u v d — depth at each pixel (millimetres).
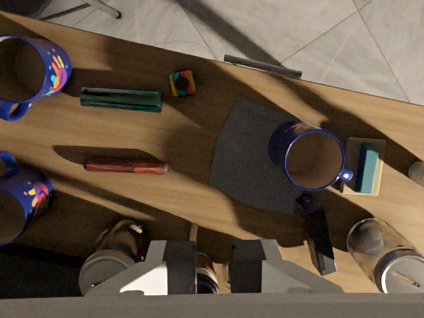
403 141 653
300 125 588
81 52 609
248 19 1329
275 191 660
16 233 586
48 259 635
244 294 87
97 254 542
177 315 79
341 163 554
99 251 545
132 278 108
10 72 591
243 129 638
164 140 639
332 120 642
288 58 1358
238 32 1336
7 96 538
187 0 1311
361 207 672
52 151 637
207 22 1327
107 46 608
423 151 657
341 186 655
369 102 638
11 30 600
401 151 656
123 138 636
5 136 630
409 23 1350
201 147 643
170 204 660
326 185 555
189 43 1338
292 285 109
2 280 672
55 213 657
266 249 127
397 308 82
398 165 660
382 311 81
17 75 605
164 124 634
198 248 677
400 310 81
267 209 661
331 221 676
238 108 632
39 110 624
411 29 1354
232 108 633
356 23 1344
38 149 635
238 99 627
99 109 626
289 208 667
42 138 632
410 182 667
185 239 673
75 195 652
